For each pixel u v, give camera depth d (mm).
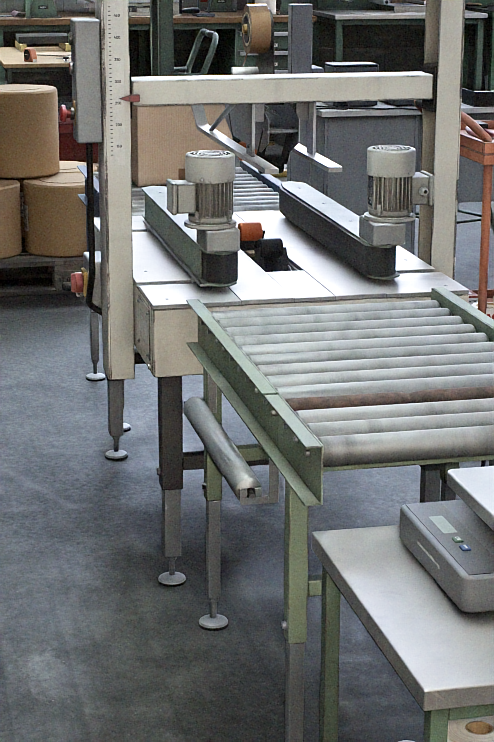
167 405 3678
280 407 2760
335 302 3641
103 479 4517
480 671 2078
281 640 3512
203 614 3642
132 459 4684
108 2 3624
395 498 4374
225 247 3623
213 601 3563
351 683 3315
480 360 3138
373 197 3709
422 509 2467
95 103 3688
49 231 6718
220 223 3620
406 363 3108
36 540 4073
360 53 11972
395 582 2357
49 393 5333
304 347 3215
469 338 3288
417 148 6941
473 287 6885
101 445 4808
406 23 11265
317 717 3173
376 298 3663
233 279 3673
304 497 2613
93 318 5434
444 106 3862
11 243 6723
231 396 3164
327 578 2536
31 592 3758
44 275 7039
